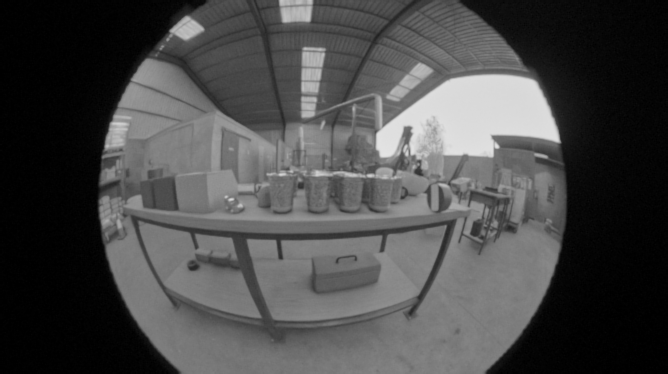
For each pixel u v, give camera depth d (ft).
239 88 21.431
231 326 1.712
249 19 5.223
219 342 1.148
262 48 12.565
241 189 2.329
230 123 11.709
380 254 4.083
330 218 1.254
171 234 4.243
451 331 1.440
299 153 20.760
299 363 1.296
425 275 3.731
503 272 2.252
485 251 4.064
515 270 1.834
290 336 1.921
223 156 11.259
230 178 1.594
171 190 0.944
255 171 21.920
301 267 3.409
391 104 30.968
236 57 12.545
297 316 1.944
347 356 1.523
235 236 1.257
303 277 3.043
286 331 2.032
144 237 2.705
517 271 1.692
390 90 25.146
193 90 13.310
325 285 2.576
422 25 5.465
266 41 10.848
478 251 4.260
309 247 5.669
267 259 3.553
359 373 1.093
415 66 15.913
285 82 23.142
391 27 7.406
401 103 29.552
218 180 1.285
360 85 24.815
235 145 13.555
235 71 15.977
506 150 8.240
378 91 25.910
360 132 47.590
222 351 0.965
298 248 5.527
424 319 2.115
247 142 17.339
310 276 3.101
